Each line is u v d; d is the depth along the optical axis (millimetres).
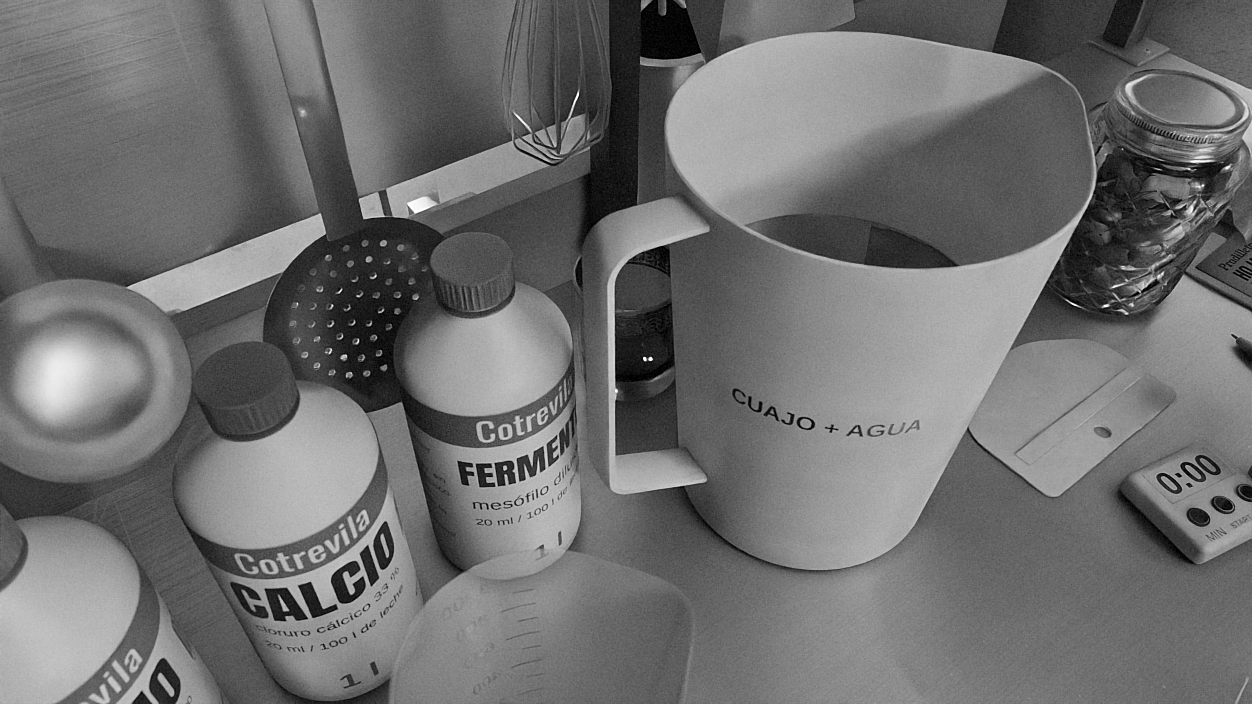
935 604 567
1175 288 761
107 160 556
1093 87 972
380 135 654
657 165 930
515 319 470
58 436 496
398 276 585
